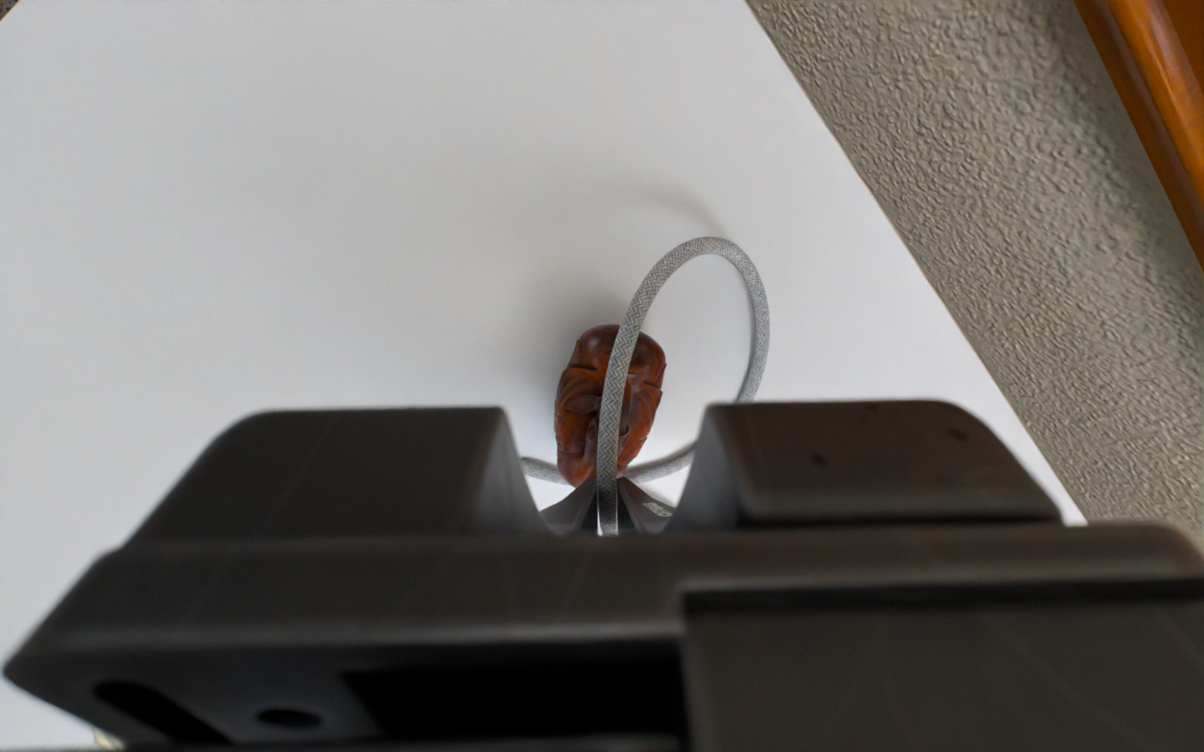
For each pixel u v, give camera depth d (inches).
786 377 7.69
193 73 6.06
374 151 6.44
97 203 6.30
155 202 6.35
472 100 6.40
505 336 7.15
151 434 7.03
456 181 6.61
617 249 7.00
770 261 7.24
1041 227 9.96
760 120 6.77
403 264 6.80
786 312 7.44
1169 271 8.45
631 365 6.18
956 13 8.31
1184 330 9.00
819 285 7.39
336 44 6.12
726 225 7.06
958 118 9.74
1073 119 7.97
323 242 6.64
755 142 6.83
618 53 6.42
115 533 7.32
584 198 6.81
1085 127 7.91
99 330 6.65
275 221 6.53
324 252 6.67
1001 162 9.65
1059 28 7.23
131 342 6.72
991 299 12.82
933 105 10.01
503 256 6.89
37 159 6.13
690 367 7.51
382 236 6.69
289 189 6.45
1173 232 7.94
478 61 6.30
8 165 6.11
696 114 6.68
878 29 9.80
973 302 13.54
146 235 6.43
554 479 7.51
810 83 12.63
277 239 6.58
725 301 7.32
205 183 6.35
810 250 7.25
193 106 6.14
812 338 7.58
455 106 6.40
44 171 6.16
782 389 7.73
